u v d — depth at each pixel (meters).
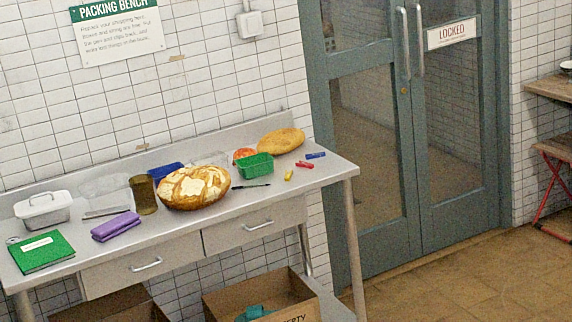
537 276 3.417
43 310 2.824
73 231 2.472
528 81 3.594
